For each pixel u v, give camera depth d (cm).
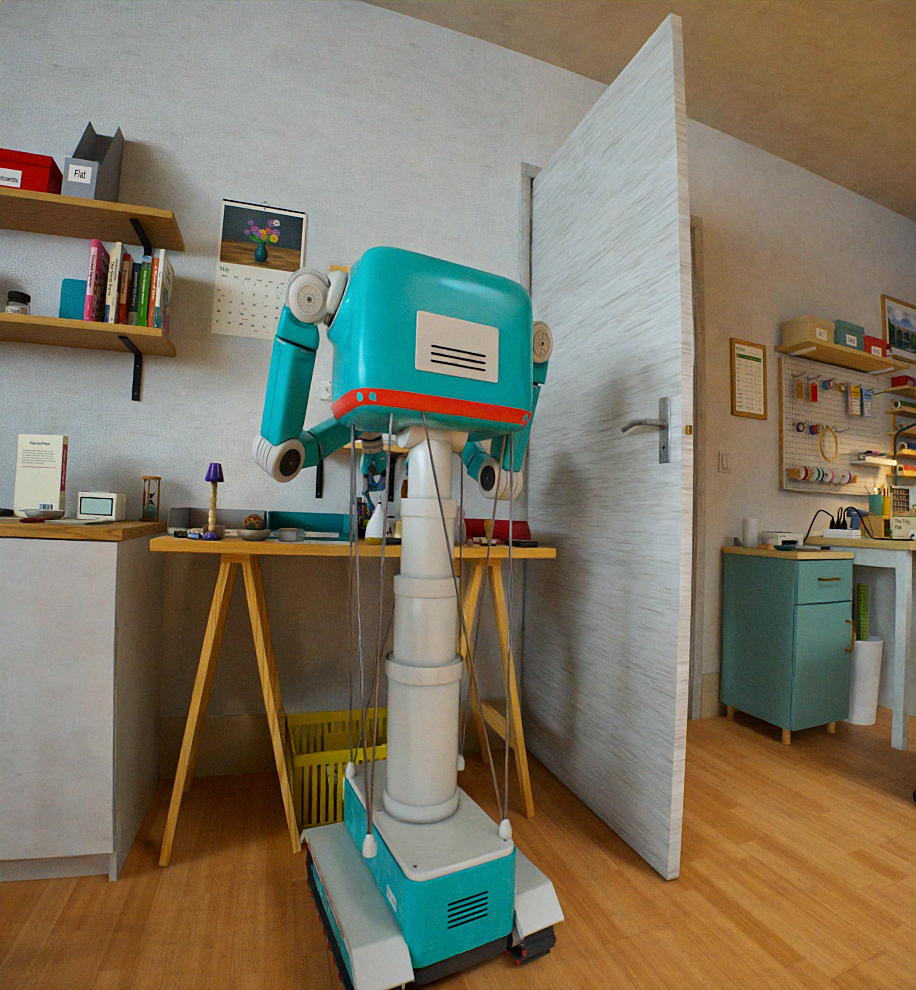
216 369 179.0
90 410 165.1
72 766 113.6
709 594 247.2
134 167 171.5
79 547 116.3
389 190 201.9
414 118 206.4
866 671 228.2
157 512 165.7
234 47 183.7
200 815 148.3
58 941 97.3
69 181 145.5
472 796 170.3
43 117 161.9
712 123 257.6
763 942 106.5
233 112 183.1
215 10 181.7
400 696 110.0
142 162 172.4
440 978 98.3
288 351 108.7
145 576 145.7
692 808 163.3
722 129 261.1
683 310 134.7
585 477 175.4
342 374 108.7
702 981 97.3
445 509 113.5
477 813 111.8
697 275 250.8
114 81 169.7
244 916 111.0
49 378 161.1
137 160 171.8
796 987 94.4
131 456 168.9
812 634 211.0
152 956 97.1
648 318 146.9
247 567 134.2
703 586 244.4
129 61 171.4
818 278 283.7
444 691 110.3
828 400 276.6
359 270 103.4
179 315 175.4
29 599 112.2
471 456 147.2
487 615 209.0
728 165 263.4
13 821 108.7
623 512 154.8
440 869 92.7
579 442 179.8
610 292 165.1
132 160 171.3
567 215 192.9
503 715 208.2
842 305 290.2
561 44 218.2
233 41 183.6
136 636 137.0
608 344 165.4
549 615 194.2
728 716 240.8
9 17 158.5
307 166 191.6
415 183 205.5
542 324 132.1
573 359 185.7
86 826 113.9
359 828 115.7
